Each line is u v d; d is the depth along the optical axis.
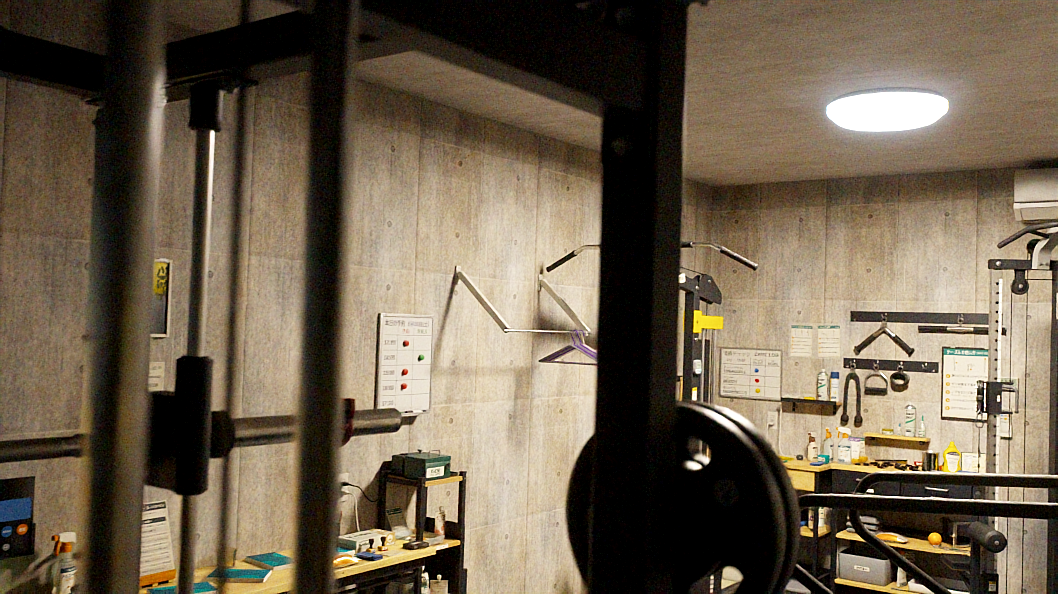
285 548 3.968
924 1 3.046
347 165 0.536
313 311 0.527
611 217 0.999
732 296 6.937
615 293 0.992
